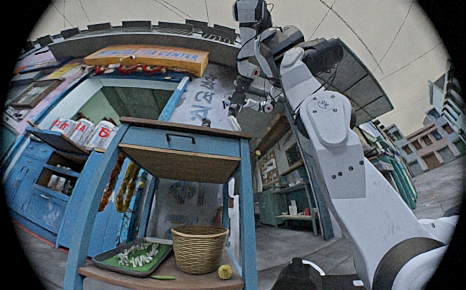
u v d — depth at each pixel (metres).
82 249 0.130
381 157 0.876
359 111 2.124
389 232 0.082
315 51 0.327
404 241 0.061
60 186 0.450
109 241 0.402
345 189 0.148
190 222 0.615
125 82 1.314
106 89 1.421
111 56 0.989
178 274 0.223
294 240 1.061
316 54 0.327
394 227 0.080
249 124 3.248
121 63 1.060
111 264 0.167
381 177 0.119
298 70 0.314
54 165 0.478
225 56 1.794
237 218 0.703
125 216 0.466
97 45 1.124
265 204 2.431
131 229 0.467
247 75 0.506
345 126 0.153
